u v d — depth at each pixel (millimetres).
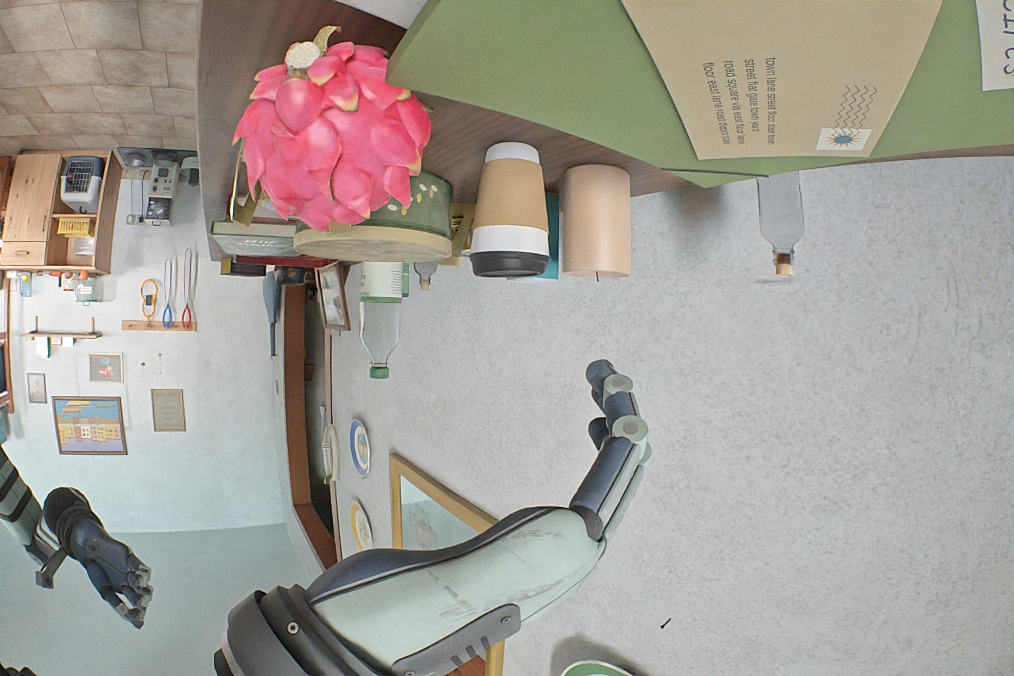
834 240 289
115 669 954
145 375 2355
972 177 166
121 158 1973
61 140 1460
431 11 115
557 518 109
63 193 1592
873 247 257
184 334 2541
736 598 338
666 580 414
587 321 540
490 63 147
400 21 133
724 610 346
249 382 2846
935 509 188
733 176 244
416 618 89
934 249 207
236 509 2744
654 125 190
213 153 313
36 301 1783
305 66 146
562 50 135
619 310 498
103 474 2097
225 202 481
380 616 87
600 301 522
